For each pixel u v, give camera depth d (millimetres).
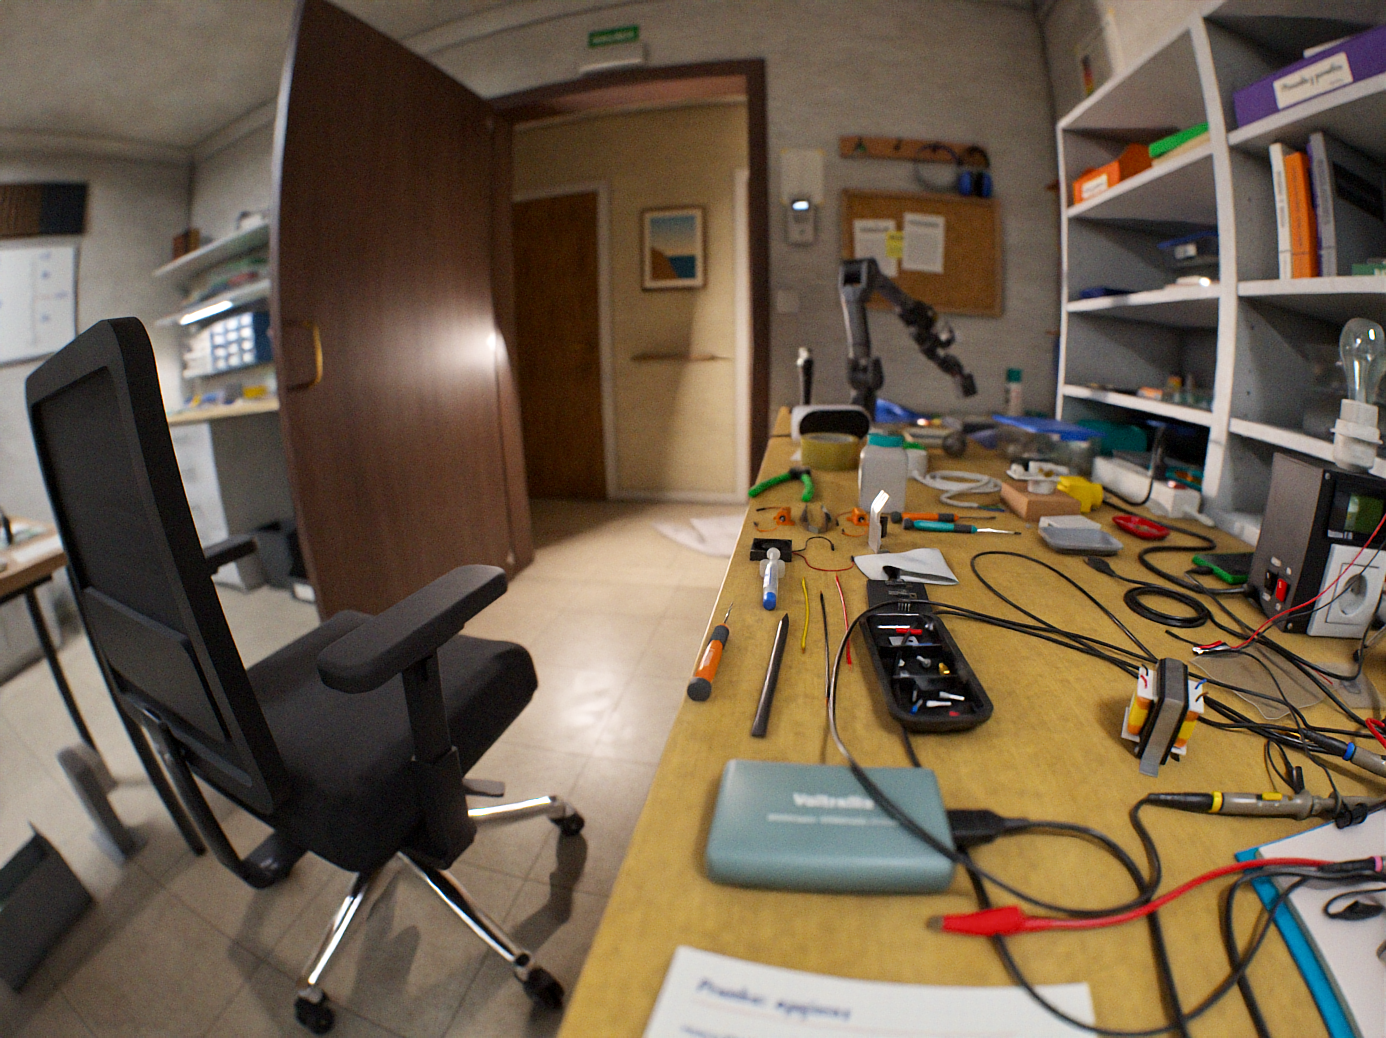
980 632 387
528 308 3401
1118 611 401
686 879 198
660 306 3306
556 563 2611
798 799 215
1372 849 110
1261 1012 81
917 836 189
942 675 314
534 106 1881
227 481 2034
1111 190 819
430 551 1791
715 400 3426
